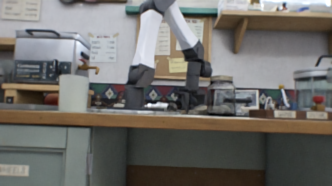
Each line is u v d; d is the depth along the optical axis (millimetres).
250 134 1087
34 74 793
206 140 1086
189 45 869
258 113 605
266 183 1061
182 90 933
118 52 1163
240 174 1079
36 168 549
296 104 837
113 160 793
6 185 546
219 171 1081
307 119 574
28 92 852
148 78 709
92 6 1182
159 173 1082
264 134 1086
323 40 1159
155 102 1142
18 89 795
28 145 542
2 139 544
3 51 1168
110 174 755
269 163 1039
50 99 986
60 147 542
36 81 793
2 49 1135
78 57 825
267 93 1141
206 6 1165
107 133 696
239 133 1087
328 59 1151
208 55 1143
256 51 1157
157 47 1151
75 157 539
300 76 853
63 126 547
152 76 731
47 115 541
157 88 1147
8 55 1166
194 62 892
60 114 541
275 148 988
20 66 795
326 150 678
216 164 1077
